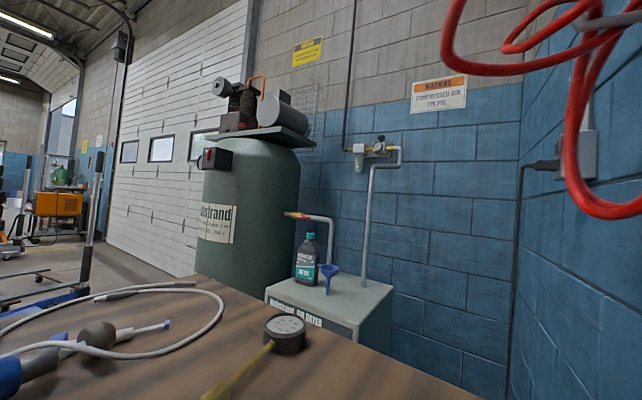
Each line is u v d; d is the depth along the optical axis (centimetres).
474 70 24.6
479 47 125.0
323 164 171.9
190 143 262.7
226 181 121.0
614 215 23.2
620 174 38.1
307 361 24.4
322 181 171.2
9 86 770.2
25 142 804.8
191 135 263.2
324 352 26.0
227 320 30.7
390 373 23.7
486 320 113.8
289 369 23.0
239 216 120.1
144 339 25.5
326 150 171.5
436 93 134.2
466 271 119.8
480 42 124.9
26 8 474.8
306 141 138.3
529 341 78.2
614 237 38.5
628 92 37.5
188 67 280.7
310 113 182.5
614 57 41.8
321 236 167.8
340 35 173.3
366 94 158.0
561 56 25.7
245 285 120.3
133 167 340.8
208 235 122.3
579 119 31.8
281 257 133.6
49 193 343.7
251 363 21.5
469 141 123.8
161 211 286.9
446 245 125.5
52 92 708.3
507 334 109.3
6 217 509.4
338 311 80.2
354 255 153.0
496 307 112.2
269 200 126.1
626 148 37.1
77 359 21.9
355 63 164.6
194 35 278.3
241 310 33.6
